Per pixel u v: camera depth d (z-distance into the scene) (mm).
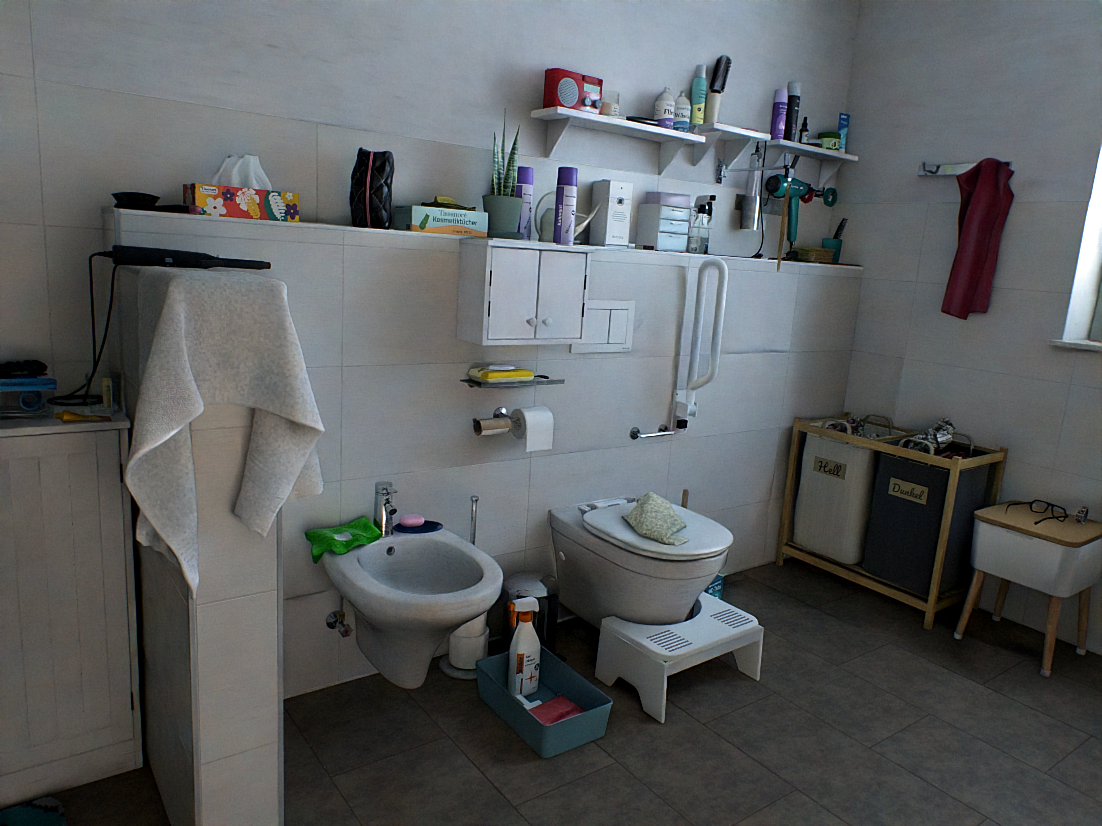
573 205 2200
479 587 1779
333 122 2037
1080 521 2530
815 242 3306
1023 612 2823
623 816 1716
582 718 1922
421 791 1751
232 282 1236
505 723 2024
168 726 1542
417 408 2132
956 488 2689
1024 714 2234
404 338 2067
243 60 1882
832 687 2309
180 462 1210
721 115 2851
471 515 2194
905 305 3100
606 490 2616
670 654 2061
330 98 2020
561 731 1891
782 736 2050
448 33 2174
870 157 3187
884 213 3145
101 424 1573
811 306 3077
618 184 2472
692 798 1789
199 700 1347
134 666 1713
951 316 2958
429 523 2150
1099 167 2565
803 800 1808
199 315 1214
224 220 1749
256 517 1285
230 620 1351
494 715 2055
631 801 1765
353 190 1999
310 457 1356
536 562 2496
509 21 2276
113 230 1647
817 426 3044
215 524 1303
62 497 1569
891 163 3118
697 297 2625
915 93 3021
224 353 1244
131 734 1738
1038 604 2781
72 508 1584
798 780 1877
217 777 1394
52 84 1665
